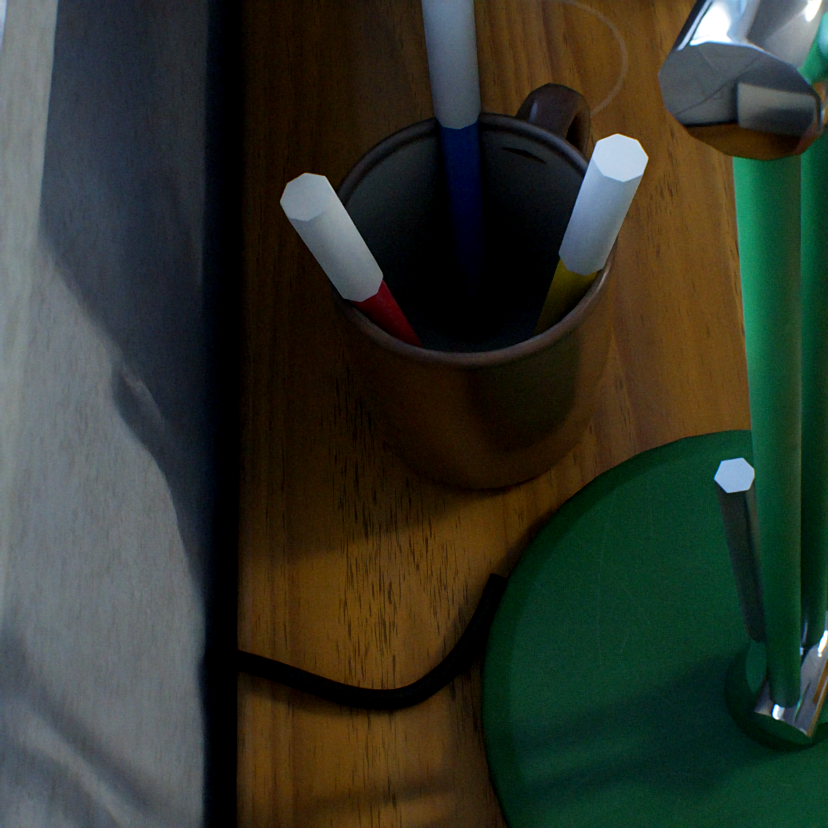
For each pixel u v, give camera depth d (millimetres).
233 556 466
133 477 345
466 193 360
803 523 258
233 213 525
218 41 525
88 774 289
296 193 284
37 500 272
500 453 370
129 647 328
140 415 358
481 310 405
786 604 253
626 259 436
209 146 487
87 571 300
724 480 242
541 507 401
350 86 480
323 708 381
